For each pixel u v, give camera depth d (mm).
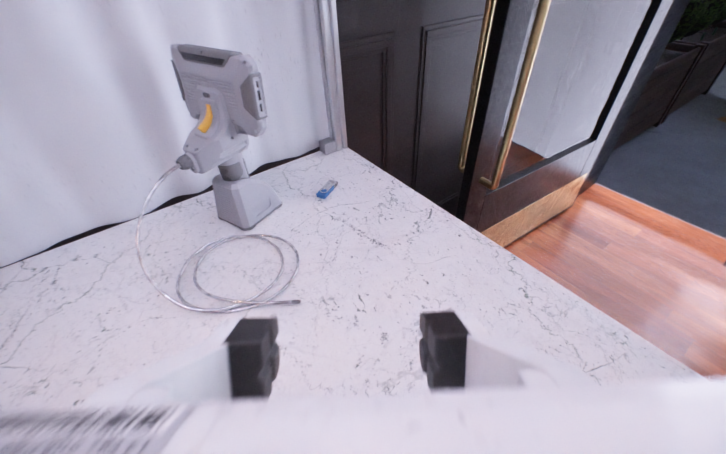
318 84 690
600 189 1901
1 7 381
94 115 479
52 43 417
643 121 2212
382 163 1066
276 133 687
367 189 630
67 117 464
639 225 1660
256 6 546
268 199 567
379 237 527
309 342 393
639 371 355
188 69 449
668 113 2469
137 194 569
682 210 1738
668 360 363
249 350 79
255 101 422
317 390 350
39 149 472
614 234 1616
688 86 2444
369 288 451
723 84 3103
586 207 1781
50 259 512
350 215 572
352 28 765
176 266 493
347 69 812
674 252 1515
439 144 1194
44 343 402
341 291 448
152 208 600
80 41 440
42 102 443
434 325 87
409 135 1073
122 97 504
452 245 509
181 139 572
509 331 396
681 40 2378
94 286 468
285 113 668
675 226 1647
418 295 439
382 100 929
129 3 445
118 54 474
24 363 383
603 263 1478
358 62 821
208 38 518
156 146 566
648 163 2097
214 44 529
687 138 2330
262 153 699
